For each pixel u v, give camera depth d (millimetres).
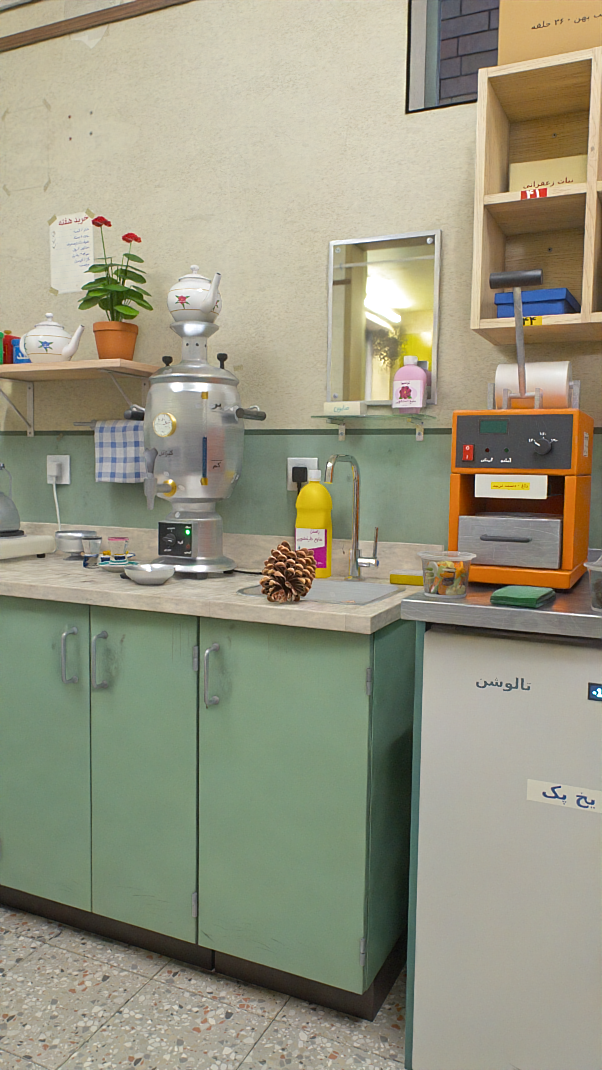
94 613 1765
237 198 2076
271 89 2015
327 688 1542
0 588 1841
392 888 1692
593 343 1742
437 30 1954
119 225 2233
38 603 1830
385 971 1689
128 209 2217
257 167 2046
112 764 1773
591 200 1507
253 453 2107
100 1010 1653
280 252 2036
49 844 1867
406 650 1700
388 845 1652
